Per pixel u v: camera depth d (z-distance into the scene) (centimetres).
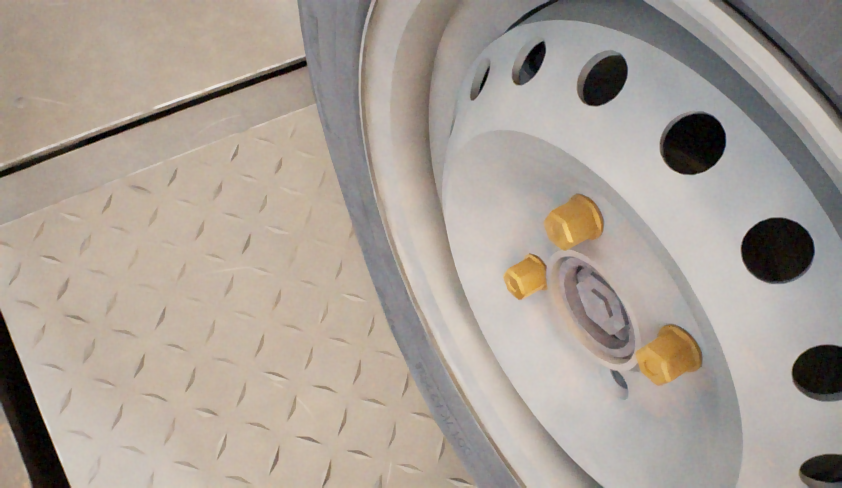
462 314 46.2
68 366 51.2
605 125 22.7
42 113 59.5
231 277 56.3
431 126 40.6
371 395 54.3
